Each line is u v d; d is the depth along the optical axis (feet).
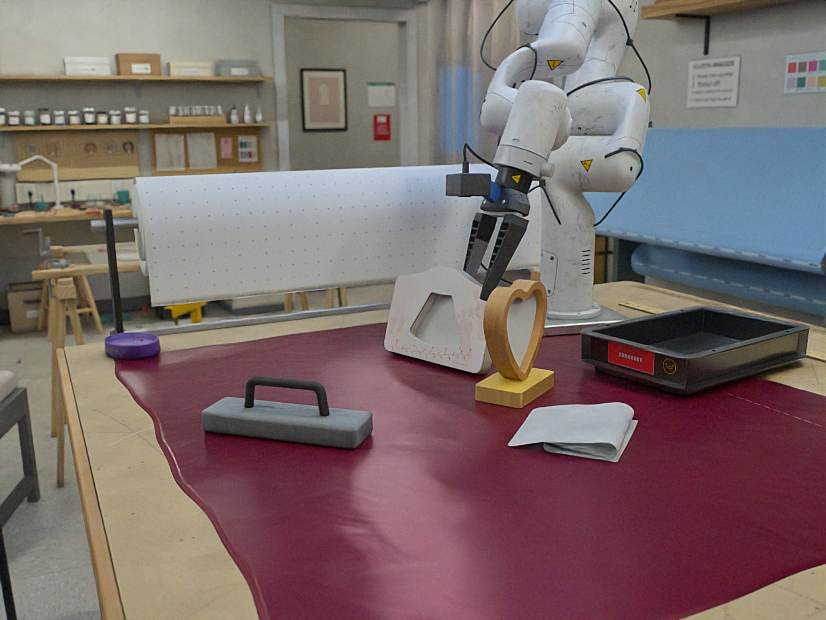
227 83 18.921
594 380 3.779
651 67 13.179
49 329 16.321
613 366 3.801
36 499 9.254
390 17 20.252
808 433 3.098
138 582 2.152
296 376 3.910
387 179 5.356
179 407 3.495
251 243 4.951
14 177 17.394
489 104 4.081
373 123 25.668
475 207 5.575
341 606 2.028
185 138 18.711
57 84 17.406
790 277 10.389
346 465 2.874
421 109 21.144
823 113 10.461
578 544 2.310
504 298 3.363
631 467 2.820
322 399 3.085
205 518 2.502
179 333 4.784
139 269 9.630
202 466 2.880
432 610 2.006
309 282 5.160
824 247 8.348
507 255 3.750
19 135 17.191
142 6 17.827
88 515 2.537
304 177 5.157
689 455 2.913
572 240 4.636
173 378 3.906
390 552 2.283
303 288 5.150
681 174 10.914
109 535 2.404
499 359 3.456
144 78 17.413
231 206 4.878
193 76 17.837
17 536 8.479
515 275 22.690
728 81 11.775
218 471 2.837
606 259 14.738
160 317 18.051
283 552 2.289
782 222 9.019
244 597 2.077
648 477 2.738
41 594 7.408
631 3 4.689
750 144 10.340
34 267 17.904
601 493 2.626
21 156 17.284
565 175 4.568
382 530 2.408
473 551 2.281
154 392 3.699
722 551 2.257
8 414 8.517
